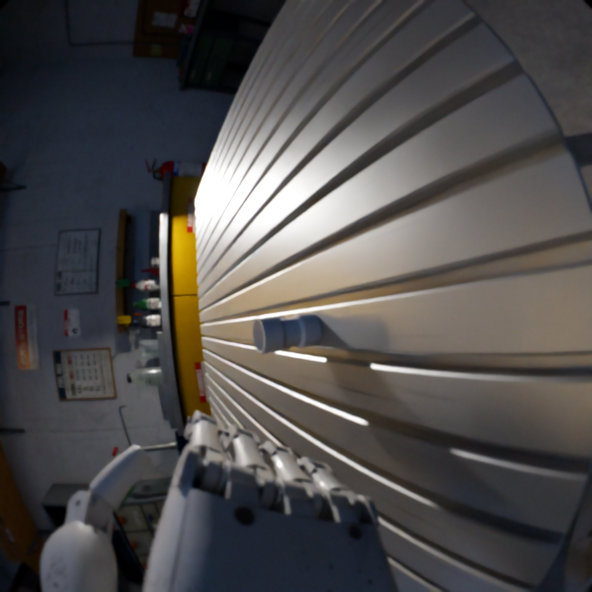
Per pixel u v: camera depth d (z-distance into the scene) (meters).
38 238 1.166
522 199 0.068
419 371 0.118
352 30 0.127
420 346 0.117
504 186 0.073
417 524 0.107
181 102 1.738
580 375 0.052
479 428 0.086
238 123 0.377
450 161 0.093
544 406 0.062
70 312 1.256
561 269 0.058
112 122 1.446
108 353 1.347
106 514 0.057
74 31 0.903
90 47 1.166
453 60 0.075
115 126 1.460
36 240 1.157
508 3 0.298
